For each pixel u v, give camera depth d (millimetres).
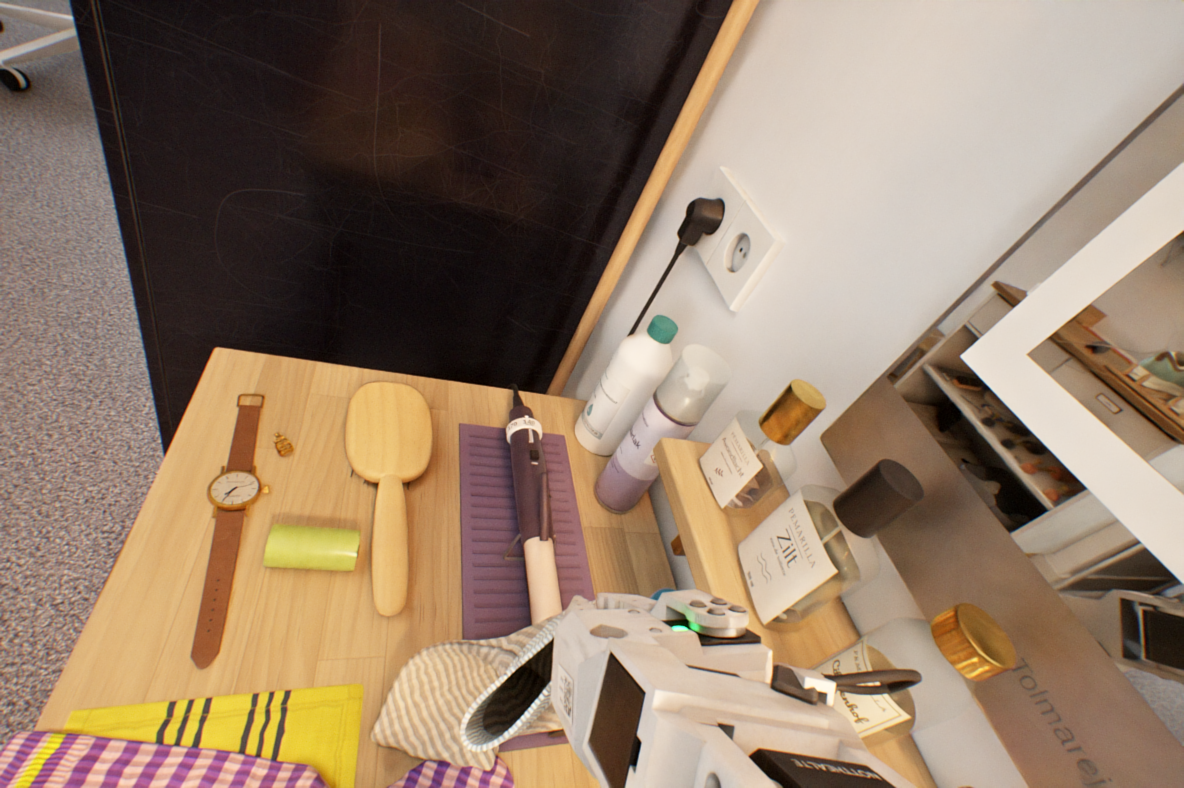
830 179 453
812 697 145
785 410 349
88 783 298
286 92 578
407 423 514
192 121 581
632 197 740
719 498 392
